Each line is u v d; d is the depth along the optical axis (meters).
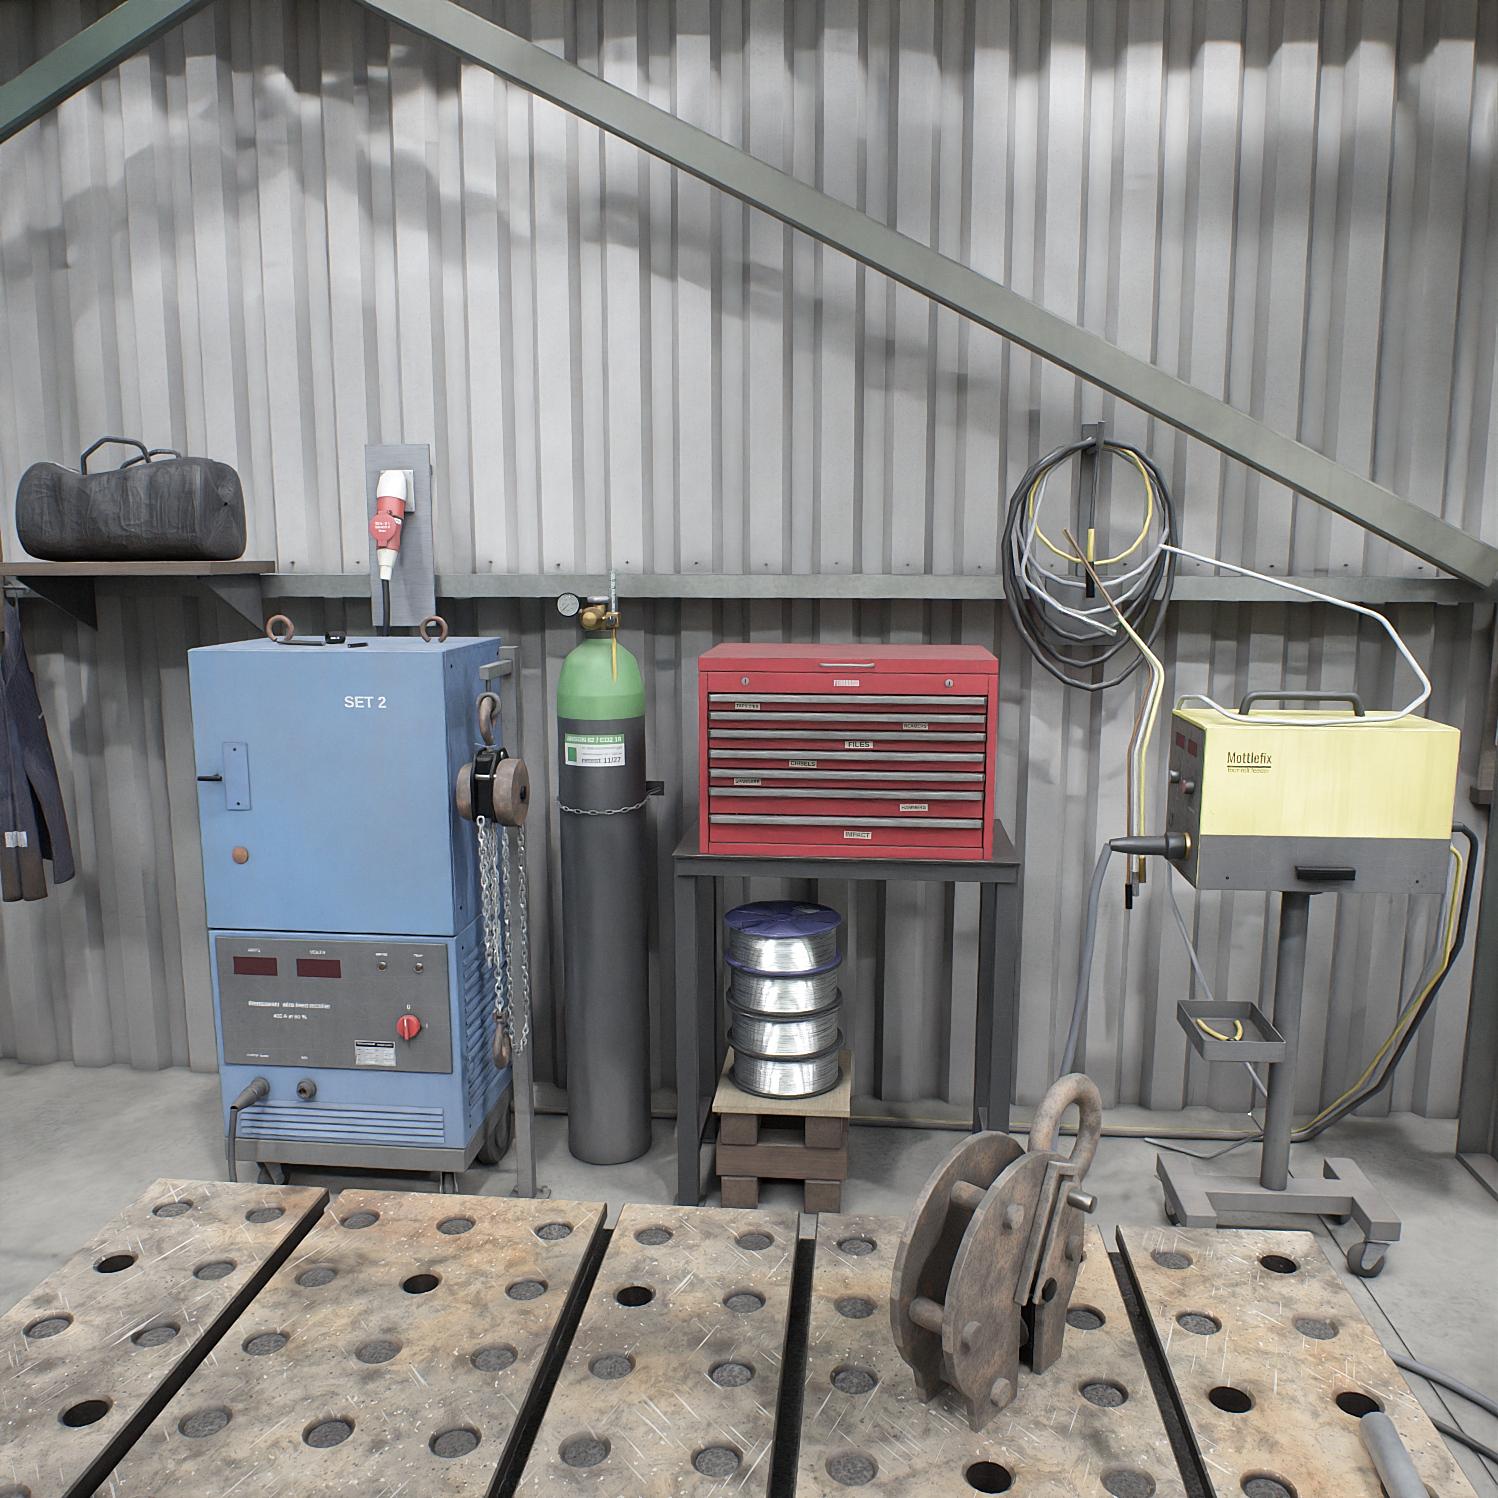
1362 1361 1.290
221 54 3.435
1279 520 3.377
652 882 3.719
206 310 3.539
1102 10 3.248
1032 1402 1.233
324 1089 3.020
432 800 2.875
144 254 3.529
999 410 3.396
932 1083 3.764
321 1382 1.259
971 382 3.390
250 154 3.498
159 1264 1.467
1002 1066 2.994
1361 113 3.196
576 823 3.208
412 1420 1.205
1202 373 3.334
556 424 3.507
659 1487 1.119
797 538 3.539
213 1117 3.617
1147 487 3.091
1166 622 3.483
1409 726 2.615
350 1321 1.362
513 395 3.541
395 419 3.583
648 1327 1.355
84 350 3.590
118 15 3.093
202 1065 3.924
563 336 3.466
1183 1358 1.299
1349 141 3.223
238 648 2.886
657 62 3.367
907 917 3.646
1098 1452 1.162
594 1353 1.310
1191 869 2.713
